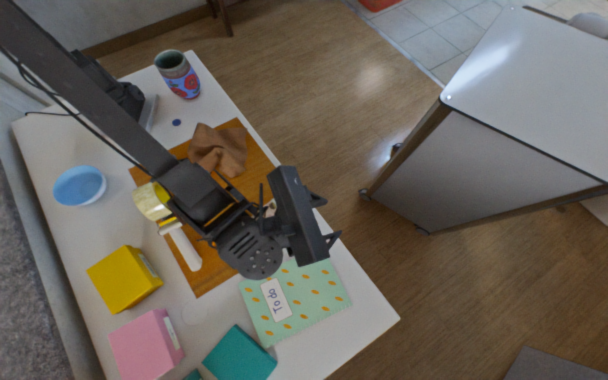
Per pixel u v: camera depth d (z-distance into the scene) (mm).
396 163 904
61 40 1571
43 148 667
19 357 446
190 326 520
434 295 1222
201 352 503
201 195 315
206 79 760
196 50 1794
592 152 531
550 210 1389
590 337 1165
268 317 518
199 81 699
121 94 618
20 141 674
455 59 1795
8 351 450
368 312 533
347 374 1100
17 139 676
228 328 519
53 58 240
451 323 1178
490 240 1324
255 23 1903
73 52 499
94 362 516
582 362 1128
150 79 758
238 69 1734
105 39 1693
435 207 1013
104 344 506
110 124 270
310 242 264
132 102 660
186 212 314
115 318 523
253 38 1845
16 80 870
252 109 1612
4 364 442
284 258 572
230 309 532
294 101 1640
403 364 1116
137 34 1762
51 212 604
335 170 1461
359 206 1383
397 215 1367
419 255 1290
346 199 1397
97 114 263
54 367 442
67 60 245
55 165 649
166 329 488
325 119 1591
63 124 695
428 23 1928
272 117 1591
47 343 455
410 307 1201
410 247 1305
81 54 501
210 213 330
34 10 1398
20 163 676
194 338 512
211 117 710
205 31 1865
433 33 1889
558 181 587
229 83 1687
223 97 736
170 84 653
